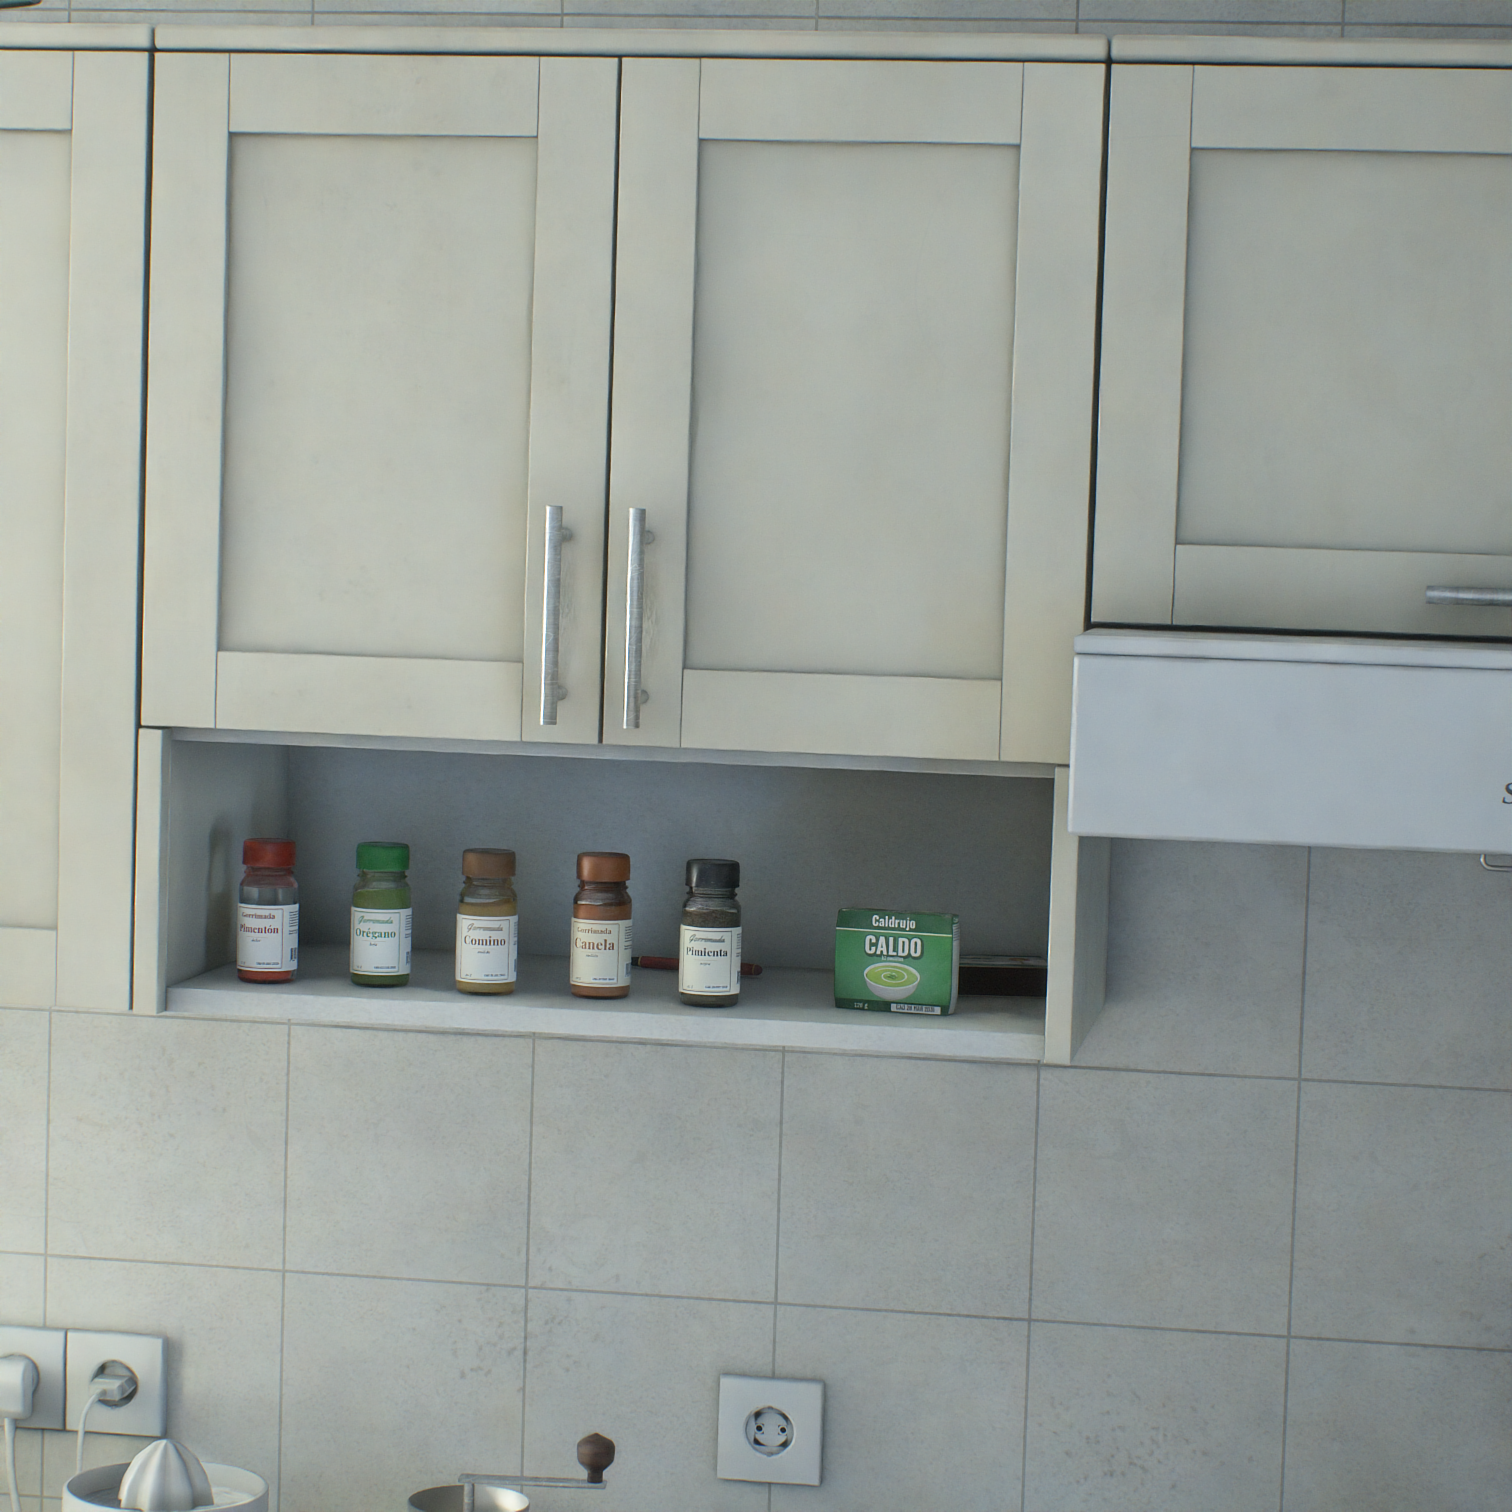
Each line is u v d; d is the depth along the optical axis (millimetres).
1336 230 2558
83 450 2702
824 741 2629
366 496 2679
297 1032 3052
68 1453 3106
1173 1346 2953
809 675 2628
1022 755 2608
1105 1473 2968
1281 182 2562
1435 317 2552
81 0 3026
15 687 2730
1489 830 2424
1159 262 2571
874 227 2609
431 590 2676
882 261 2609
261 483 2691
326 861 3026
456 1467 3053
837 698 2626
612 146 2627
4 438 2720
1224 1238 2941
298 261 2676
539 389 2646
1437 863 2897
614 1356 3026
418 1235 3046
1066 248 2581
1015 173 2591
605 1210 3020
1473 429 2552
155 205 2682
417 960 2938
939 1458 2989
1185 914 2930
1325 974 2916
